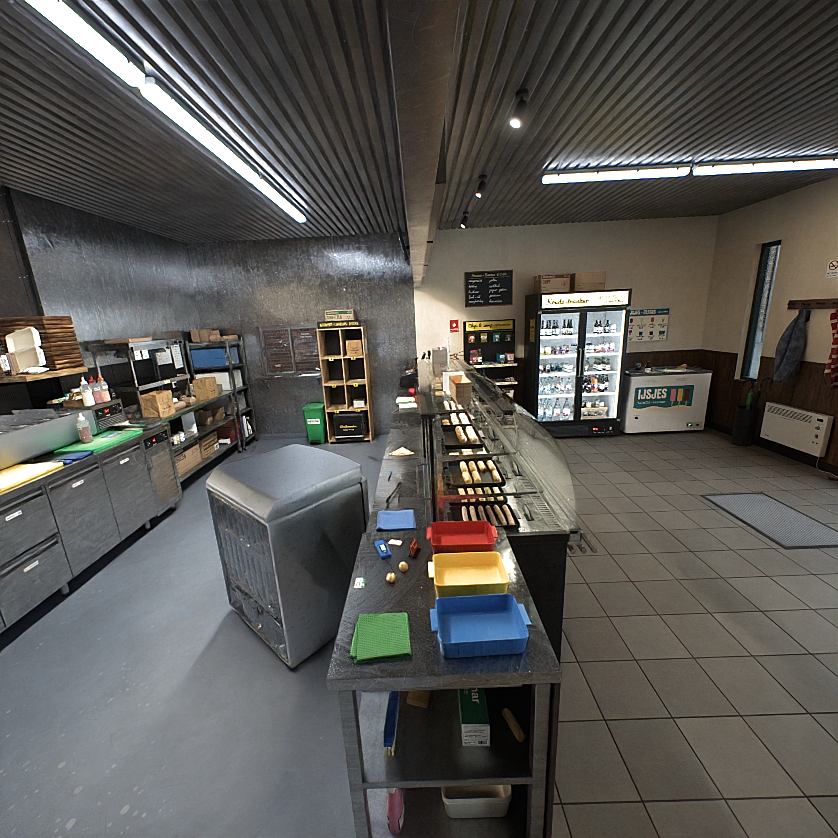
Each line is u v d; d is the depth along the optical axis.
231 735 1.742
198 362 5.413
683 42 1.766
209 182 3.205
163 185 3.210
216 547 3.230
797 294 4.290
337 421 5.653
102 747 1.719
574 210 4.685
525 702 1.312
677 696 1.818
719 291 5.389
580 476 4.251
